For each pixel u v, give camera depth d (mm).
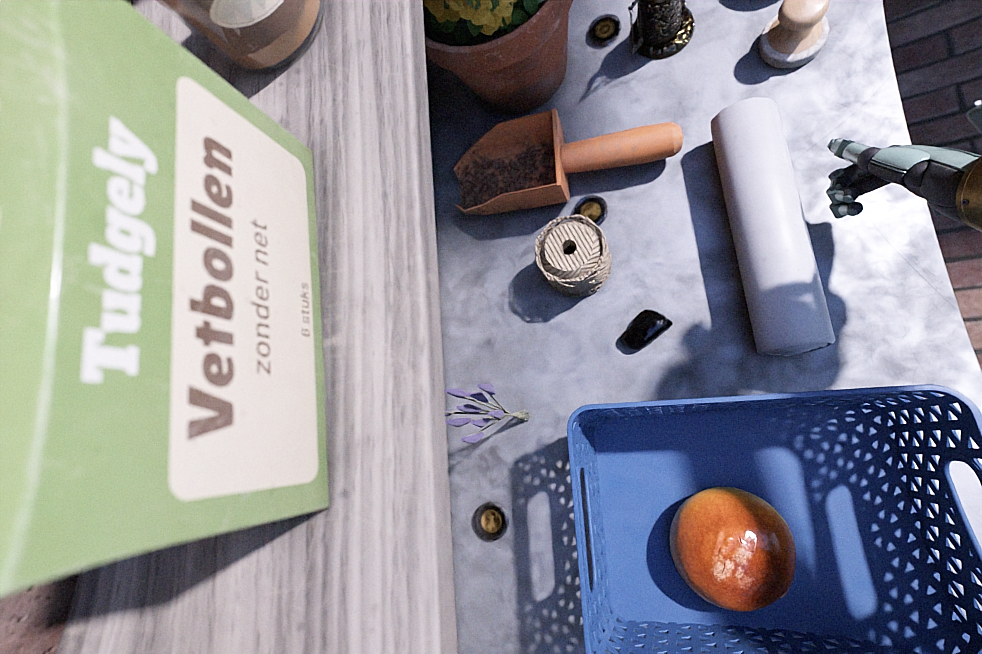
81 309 157
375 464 247
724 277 533
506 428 568
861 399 436
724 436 499
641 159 548
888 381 475
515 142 611
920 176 399
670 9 549
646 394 532
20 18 175
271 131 262
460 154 654
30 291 153
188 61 217
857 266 500
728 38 581
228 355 207
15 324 152
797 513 470
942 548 423
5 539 136
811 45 537
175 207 196
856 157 440
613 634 456
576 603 514
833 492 465
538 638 518
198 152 213
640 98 598
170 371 181
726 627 465
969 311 1195
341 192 284
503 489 556
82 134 168
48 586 280
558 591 521
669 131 531
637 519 507
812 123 538
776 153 489
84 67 175
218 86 231
